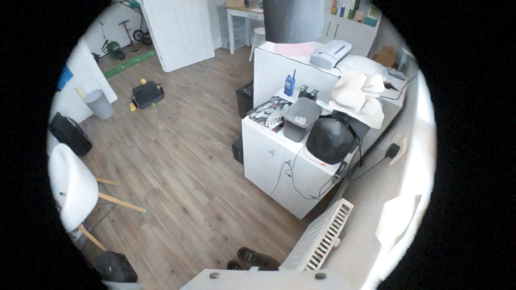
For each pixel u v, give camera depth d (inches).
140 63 112.33
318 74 35.86
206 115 74.37
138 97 75.45
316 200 33.41
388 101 28.56
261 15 80.06
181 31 88.28
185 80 93.29
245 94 59.45
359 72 20.35
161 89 83.95
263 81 48.33
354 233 19.72
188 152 62.27
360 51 66.41
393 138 22.84
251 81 63.42
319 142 25.20
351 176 47.07
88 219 47.25
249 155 41.81
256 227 45.63
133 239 44.11
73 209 27.96
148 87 75.82
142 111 78.43
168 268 39.77
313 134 25.28
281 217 46.95
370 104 20.32
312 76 37.16
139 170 58.24
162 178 56.01
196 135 67.31
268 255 40.25
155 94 79.98
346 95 20.21
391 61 59.80
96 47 119.49
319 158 27.12
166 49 90.54
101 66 117.37
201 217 47.82
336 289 2.40
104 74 107.07
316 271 3.42
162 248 42.79
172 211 49.08
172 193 52.61
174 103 80.76
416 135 15.74
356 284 11.54
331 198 49.46
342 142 22.49
